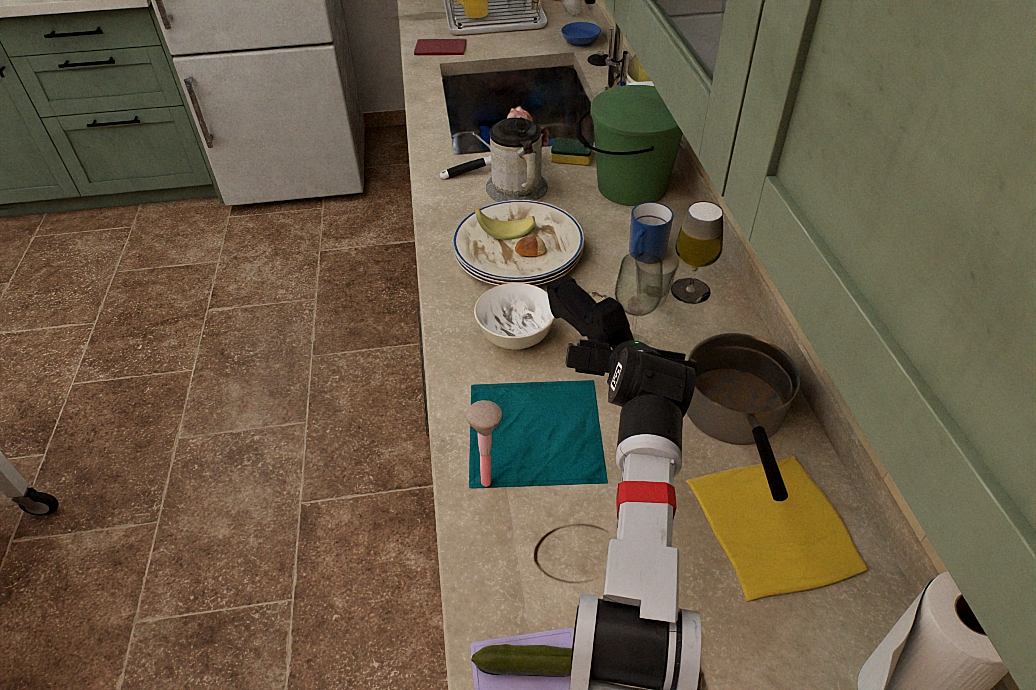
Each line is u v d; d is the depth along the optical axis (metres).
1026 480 0.334
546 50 2.194
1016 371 0.332
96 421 2.400
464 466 1.136
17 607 1.952
